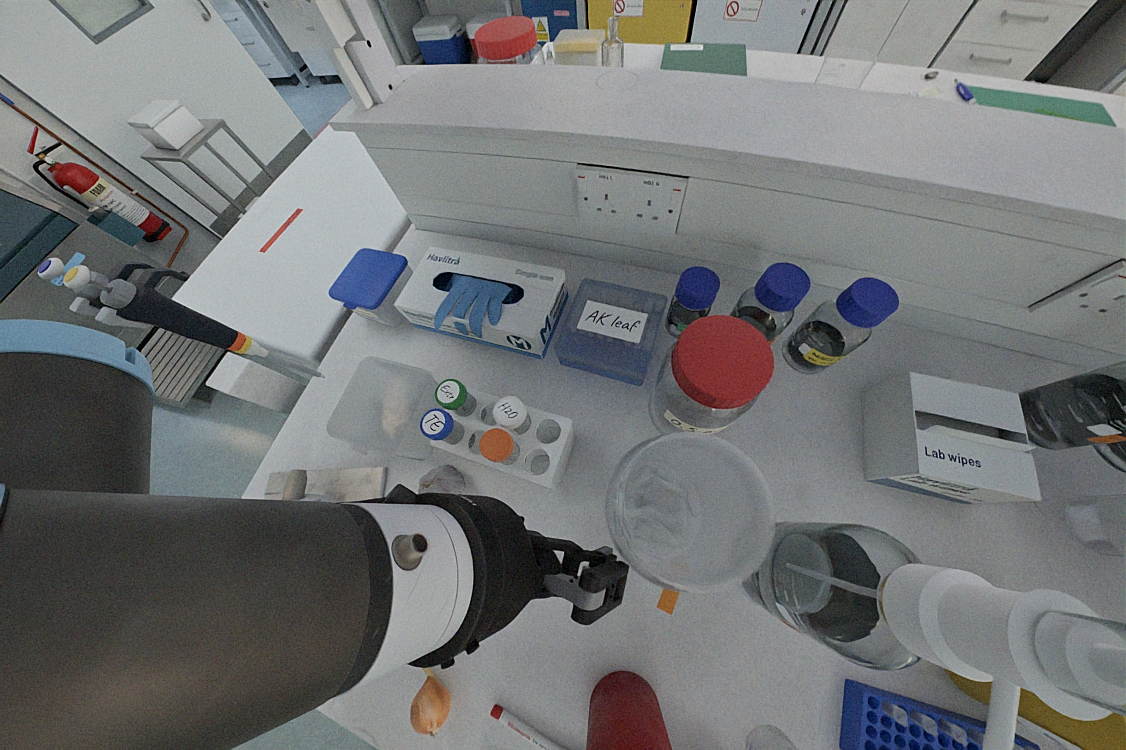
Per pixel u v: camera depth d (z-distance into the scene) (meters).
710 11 1.690
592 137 0.338
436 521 0.131
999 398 0.324
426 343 0.527
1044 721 0.218
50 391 0.103
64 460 0.098
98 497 0.058
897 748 0.266
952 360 0.424
